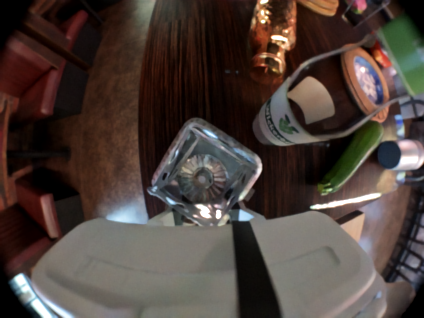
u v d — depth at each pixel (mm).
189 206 129
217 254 60
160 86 186
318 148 185
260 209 189
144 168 190
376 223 945
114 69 936
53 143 971
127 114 947
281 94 89
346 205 187
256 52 140
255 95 184
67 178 978
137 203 968
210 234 76
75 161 970
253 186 189
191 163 130
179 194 146
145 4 903
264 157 187
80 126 958
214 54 183
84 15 536
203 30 181
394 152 135
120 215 976
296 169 187
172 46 183
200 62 184
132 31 919
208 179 131
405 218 933
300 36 178
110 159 961
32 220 537
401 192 924
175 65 184
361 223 372
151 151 189
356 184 186
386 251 958
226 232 77
